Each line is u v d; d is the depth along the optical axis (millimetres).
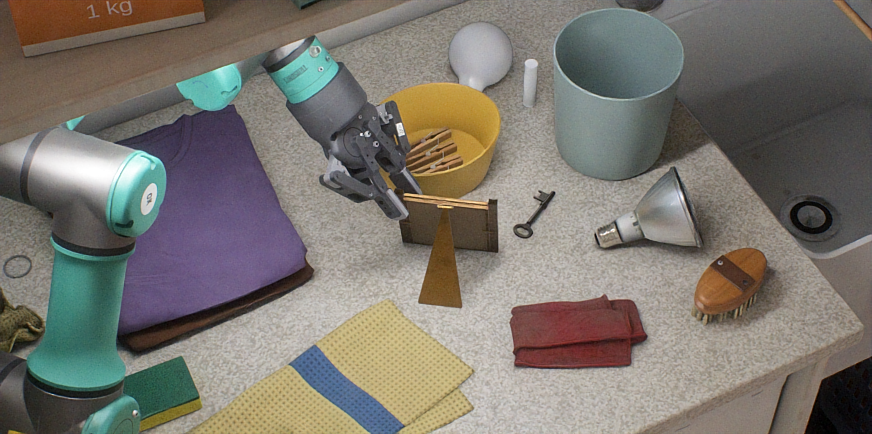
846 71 2394
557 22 2058
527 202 1865
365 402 1686
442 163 1889
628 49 1898
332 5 1331
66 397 1432
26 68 1283
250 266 1747
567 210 1858
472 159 1814
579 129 1829
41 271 1798
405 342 1734
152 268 1745
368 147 1680
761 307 1770
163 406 1657
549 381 1706
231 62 1314
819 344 1738
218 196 1809
